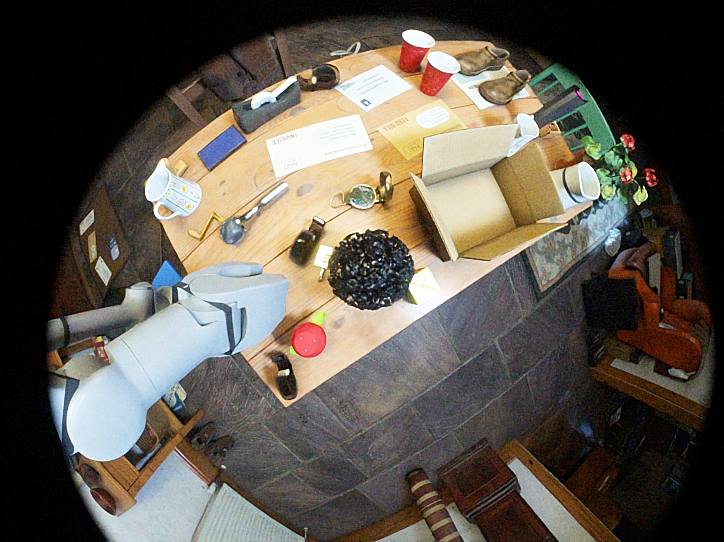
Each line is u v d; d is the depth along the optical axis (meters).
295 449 1.389
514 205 0.447
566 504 0.987
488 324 1.385
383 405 1.404
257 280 0.219
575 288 1.452
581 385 1.756
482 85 0.334
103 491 0.400
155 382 0.125
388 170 0.414
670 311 1.055
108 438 0.079
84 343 0.666
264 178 0.374
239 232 0.366
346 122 0.363
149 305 0.334
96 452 0.069
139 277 0.921
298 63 0.715
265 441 1.339
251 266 0.249
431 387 1.430
